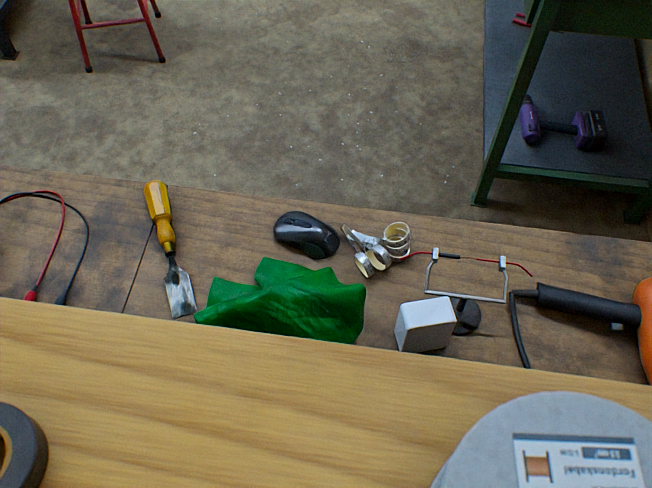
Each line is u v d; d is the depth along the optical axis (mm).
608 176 2021
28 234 1042
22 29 2695
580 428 289
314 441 346
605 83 2255
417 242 1036
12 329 383
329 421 352
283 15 2752
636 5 1509
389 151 2325
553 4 1495
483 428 289
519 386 364
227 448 344
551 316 963
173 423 352
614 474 277
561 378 367
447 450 344
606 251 1028
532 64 1652
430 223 1057
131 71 2555
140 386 363
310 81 2526
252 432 349
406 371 369
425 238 1041
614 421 291
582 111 2179
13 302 393
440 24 2722
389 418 354
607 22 1559
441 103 2461
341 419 353
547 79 2265
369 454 343
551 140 2105
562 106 2191
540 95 2221
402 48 2637
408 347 904
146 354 374
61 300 960
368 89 2503
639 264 1014
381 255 973
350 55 2612
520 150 2080
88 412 355
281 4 2794
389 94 2488
